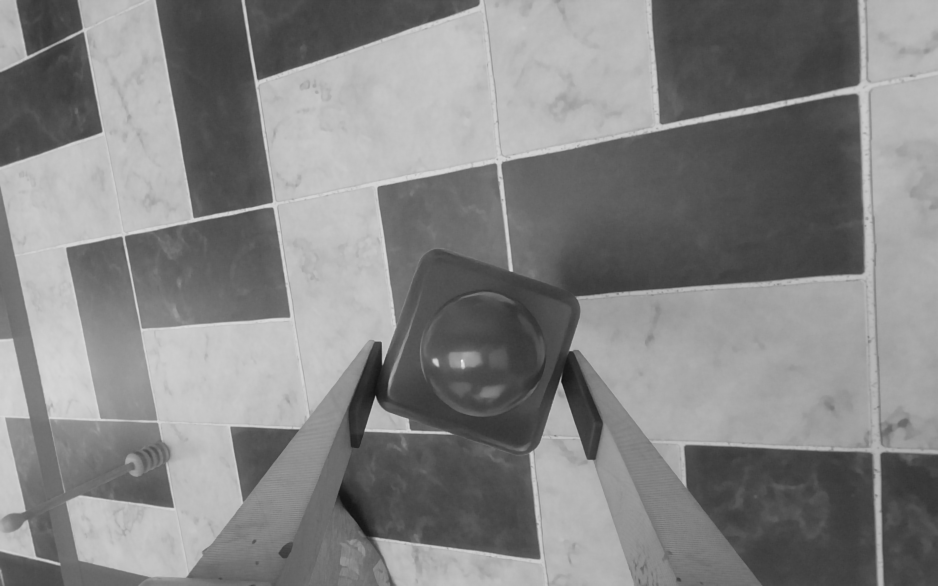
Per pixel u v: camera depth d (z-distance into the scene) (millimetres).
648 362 241
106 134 369
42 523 485
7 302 453
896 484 209
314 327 318
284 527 71
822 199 205
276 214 317
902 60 189
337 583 324
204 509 387
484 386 97
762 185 212
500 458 280
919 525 208
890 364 204
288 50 296
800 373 217
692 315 230
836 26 195
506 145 253
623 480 87
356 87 282
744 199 216
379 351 126
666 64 220
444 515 300
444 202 271
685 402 237
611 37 227
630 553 82
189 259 354
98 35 357
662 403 241
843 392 212
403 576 319
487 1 246
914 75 188
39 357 446
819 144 203
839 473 216
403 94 271
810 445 219
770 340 219
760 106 209
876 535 214
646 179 230
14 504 501
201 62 324
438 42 259
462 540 298
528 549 281
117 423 415
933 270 194
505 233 260
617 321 244
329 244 305
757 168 212
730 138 214
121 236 379
